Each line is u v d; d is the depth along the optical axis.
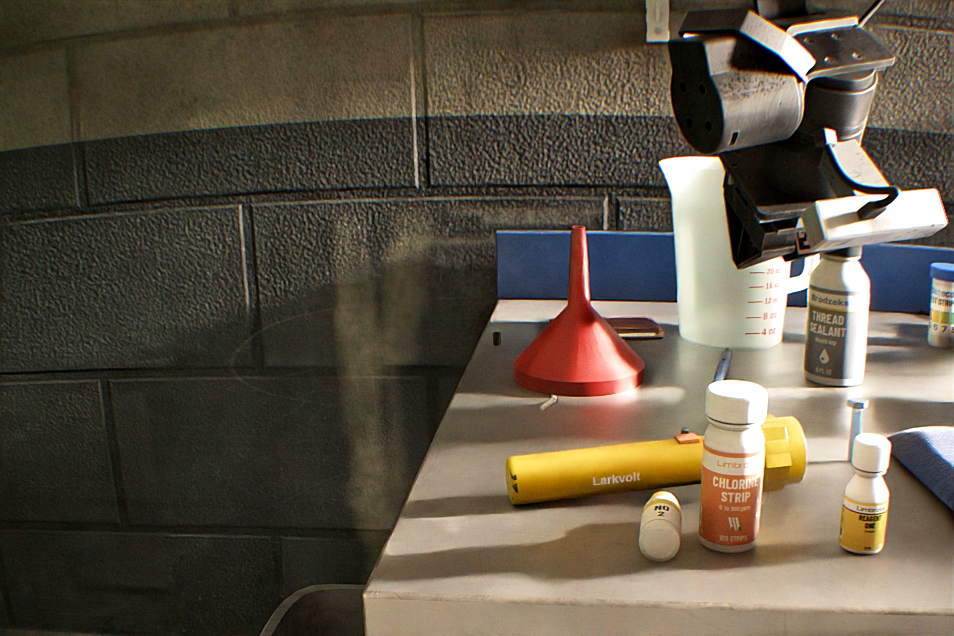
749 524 0.634
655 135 1.146
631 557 0.642
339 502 1.378
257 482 1.383
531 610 0.604
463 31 1.127
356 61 1.155
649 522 0.633
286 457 1.363
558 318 0.932
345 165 1.206
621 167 1.166
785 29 0.608
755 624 0.589
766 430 0.703
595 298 1.213
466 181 1.196
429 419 1.318
